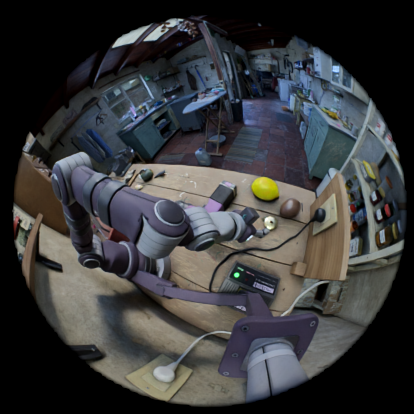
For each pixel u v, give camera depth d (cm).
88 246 14.4
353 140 42.2
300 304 60.2
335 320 24.4
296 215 34.5
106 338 7.2
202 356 13.9
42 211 14.1
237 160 167.8
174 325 24.7
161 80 173.4
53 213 20.2
